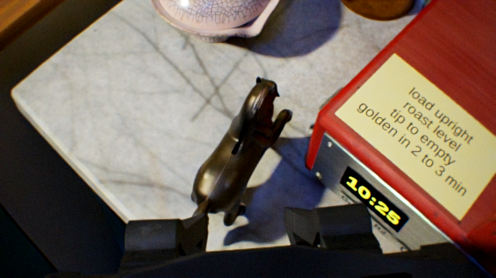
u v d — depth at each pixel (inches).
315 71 21.69
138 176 19.65
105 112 20.55
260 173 19.94
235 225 19.16
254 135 17.19
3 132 24.53
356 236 8.97
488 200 15.89
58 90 20.81
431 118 16.83
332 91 21.39
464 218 15.64
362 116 16.72
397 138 16.50
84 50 21.55
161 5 20.16
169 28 22.13
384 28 22.71
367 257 7.53
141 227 9.14
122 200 19.27
